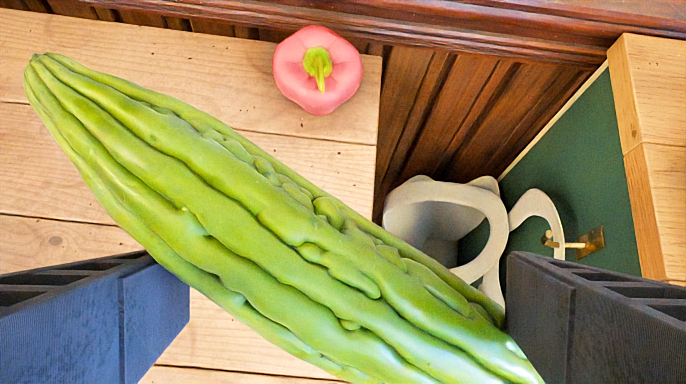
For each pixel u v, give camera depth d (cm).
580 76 59.0
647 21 46.9
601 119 50.6
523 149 74.9
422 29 51.8
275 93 50.5
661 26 47.3
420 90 63.6
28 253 41.9
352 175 47.8
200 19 53.9
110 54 50.4
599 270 10.3
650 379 6.8
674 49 47.4
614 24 48.4
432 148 77.0
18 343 6.4
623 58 47.1
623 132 45.8
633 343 7.2
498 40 52.3
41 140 46.0
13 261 41.5
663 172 41.8
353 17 51.3
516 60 55.9
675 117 44.2
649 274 40.2
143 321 10.1
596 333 8.3
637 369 7.1
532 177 65.5
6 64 48.8
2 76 48.2
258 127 48.8
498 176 84.0
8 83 48.0
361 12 50.7
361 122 50.2
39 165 45.1
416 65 58.7
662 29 48.2
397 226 81.2
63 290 7.7
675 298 8.7
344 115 50.3
